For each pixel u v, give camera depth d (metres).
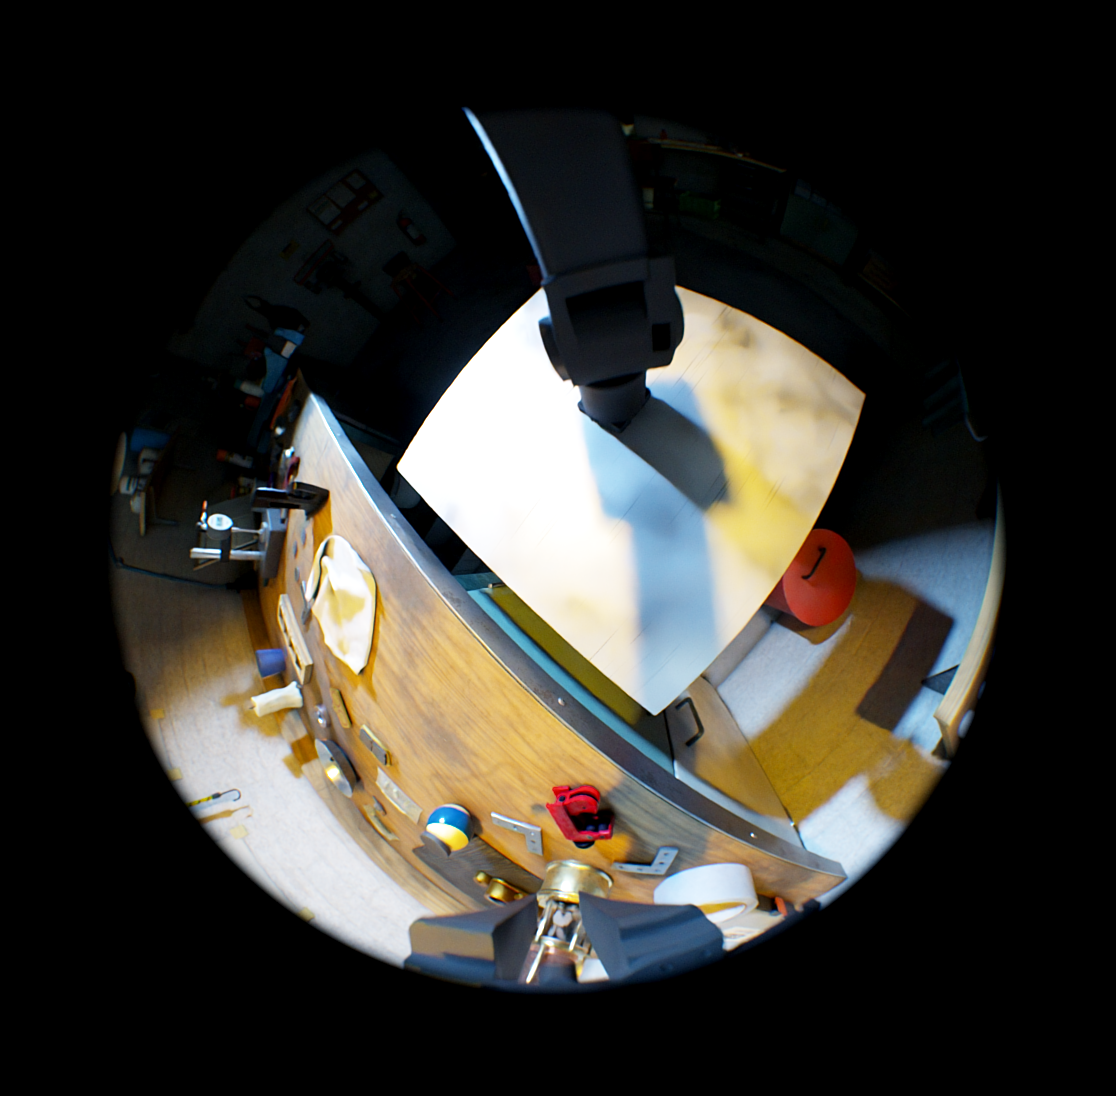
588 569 0.210
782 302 0.761
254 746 0.220
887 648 0.270
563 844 0.156
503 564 0.236
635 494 0.201
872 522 0.500
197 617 0.263
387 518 0.252
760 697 0.602
